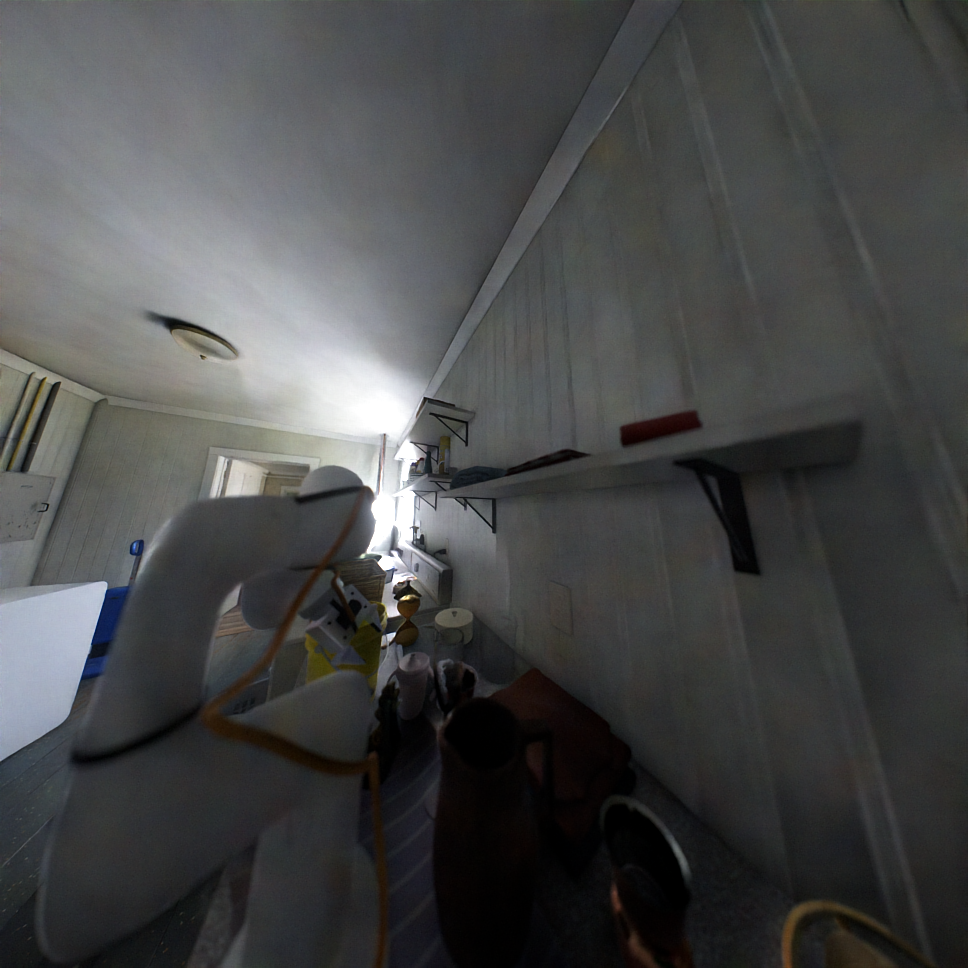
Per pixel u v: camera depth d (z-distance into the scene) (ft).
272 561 0.666
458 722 0.978
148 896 0.404
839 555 0.817
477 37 1.703
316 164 2.330
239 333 4.546
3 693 3.724
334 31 1.685
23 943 2.191
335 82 1.885
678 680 1.178
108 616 6.180
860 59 0.875
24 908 2.383
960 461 0.665
